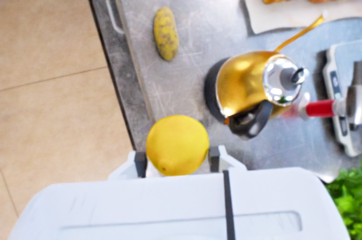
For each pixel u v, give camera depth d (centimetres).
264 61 37.9
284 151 57.2
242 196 15.1
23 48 111.2
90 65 121.3
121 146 126.7
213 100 48.6
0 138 108.3
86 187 16.3
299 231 13.0
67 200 15.4
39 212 14.4
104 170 123.9
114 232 13.5
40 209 14.6
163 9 44.3
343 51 59.9
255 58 39.3
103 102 123.6
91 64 121.5
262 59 38.3
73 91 118.8
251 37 54.0
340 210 29.9
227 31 52.0
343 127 59.9
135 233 13.4
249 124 37.3
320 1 58.1
